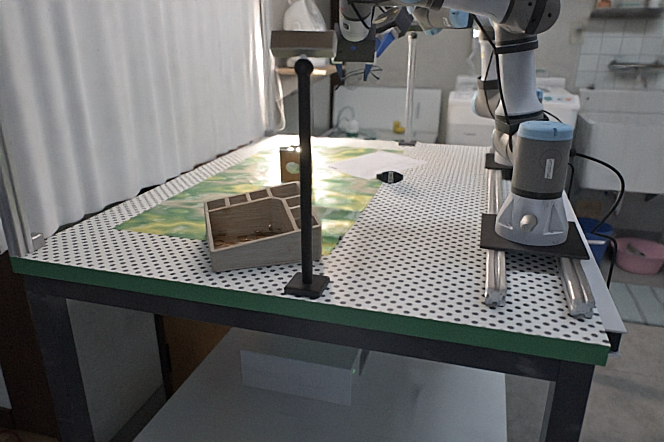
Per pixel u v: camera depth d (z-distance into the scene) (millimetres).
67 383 1061
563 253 886
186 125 1498
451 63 2962
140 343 1546
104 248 995
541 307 785
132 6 1239
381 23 1248
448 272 898
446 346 772
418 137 2944
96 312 1346
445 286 849
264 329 860
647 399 1794
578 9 2699
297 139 1984
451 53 2944
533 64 962
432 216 1167
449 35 2914
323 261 940
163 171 1408
